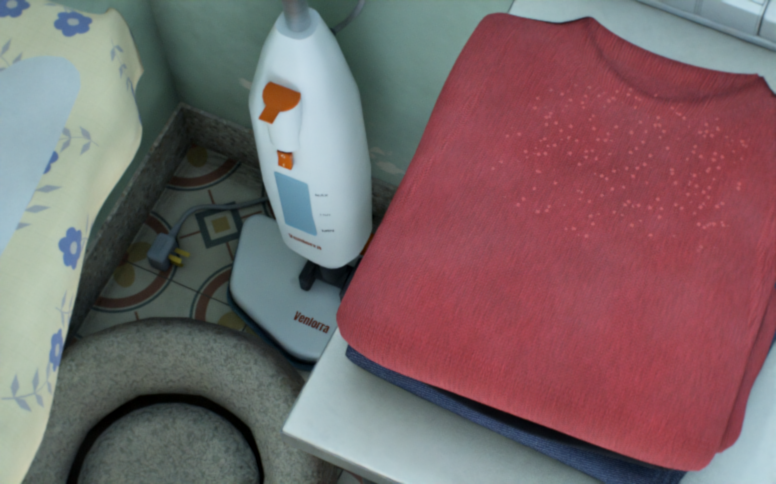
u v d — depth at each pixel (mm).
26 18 1152
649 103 1077
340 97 1557
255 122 1604
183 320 1891
